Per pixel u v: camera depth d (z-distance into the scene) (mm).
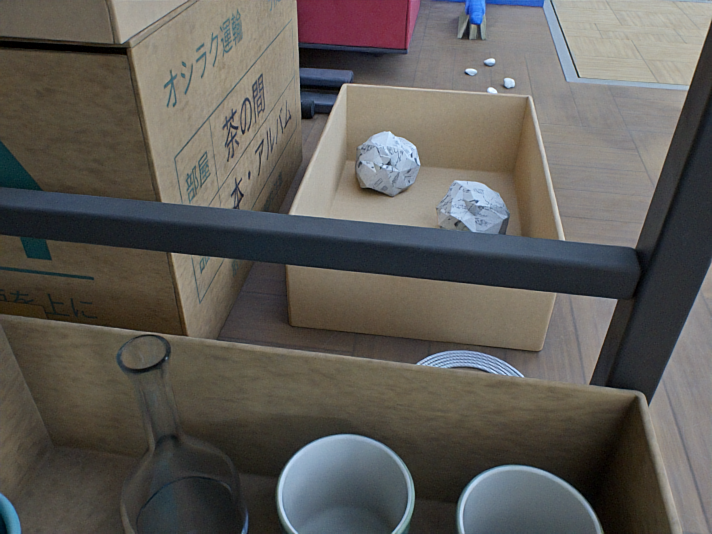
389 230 325
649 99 998
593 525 318
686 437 468
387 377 355
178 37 406
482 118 746
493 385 346
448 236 321
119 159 393
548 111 954
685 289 300
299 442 403
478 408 359
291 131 736
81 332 373
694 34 1285
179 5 403
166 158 407
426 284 512
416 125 763
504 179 771
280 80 664
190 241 333
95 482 426
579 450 366
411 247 315
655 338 320
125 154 390
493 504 358
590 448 364
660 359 327
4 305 488
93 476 429
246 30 538
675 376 518
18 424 408
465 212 619
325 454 362
